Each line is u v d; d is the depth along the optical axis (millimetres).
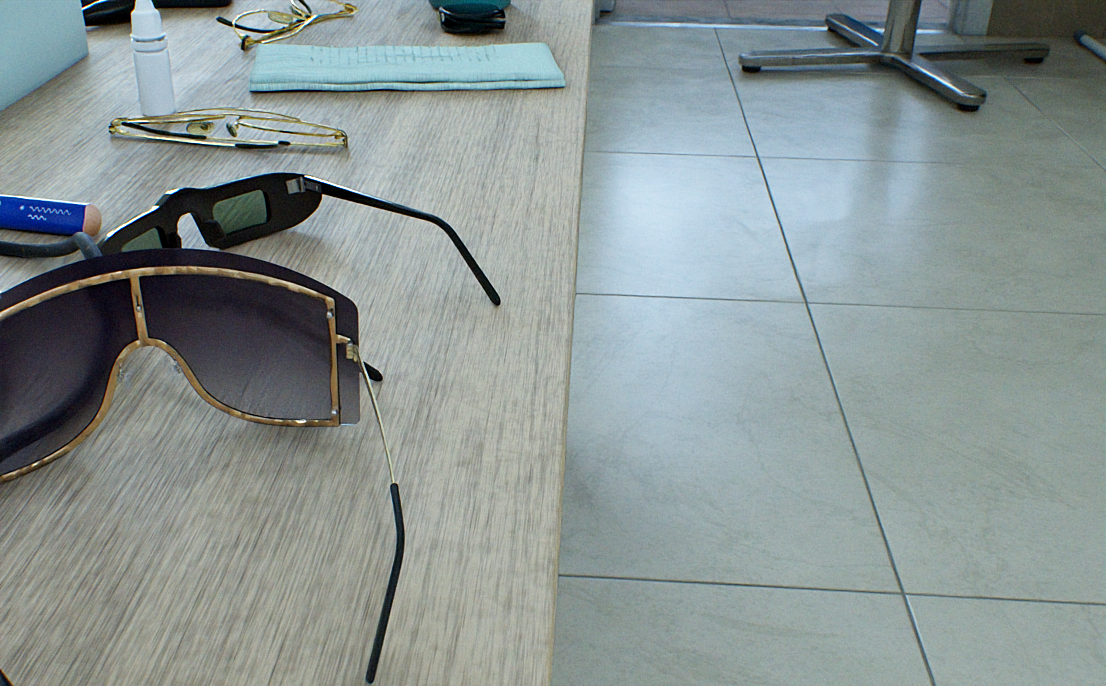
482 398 453
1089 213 1865
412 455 418
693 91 2452
